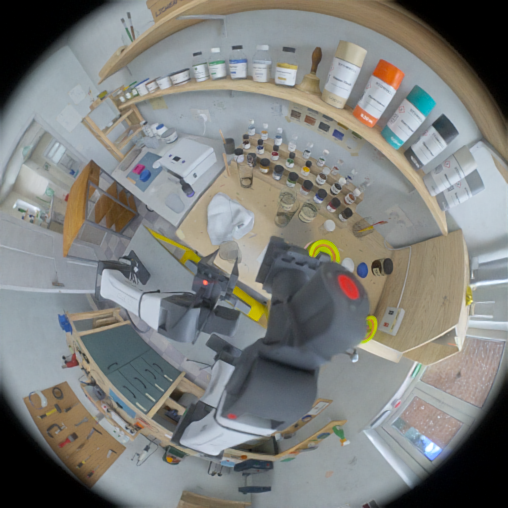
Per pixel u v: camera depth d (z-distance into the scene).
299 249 0.196
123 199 1.338
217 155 0.648
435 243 0.242
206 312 0.250
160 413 0.617
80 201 0.544
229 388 0.081
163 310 0.208
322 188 0.504
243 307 1.045
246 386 0.075
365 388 0.502
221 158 0.643
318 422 0.530
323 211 0.544
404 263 0.425
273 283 0.202
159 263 0.575
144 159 0.677
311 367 0.101
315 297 0.092
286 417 0.061
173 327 0.187
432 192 0.136
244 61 0.151
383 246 0.548
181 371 1.197
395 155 0.163
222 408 0.074
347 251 0.547
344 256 0.543
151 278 0.563
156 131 0.641
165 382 0.864
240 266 0.544
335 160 0.440
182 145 0.549
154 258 0.580
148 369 0.875
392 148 0.168
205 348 0.507
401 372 0.326
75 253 0.842
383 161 0.285
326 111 0.189
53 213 0.803
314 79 0.155
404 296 0.350
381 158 0.282
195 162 0.525
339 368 0.937
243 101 0.377
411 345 0.192
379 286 0.512
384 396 0.296
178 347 0.505
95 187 0.741
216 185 0.610
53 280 0.359
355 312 0.073
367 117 0.153
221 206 0.566
